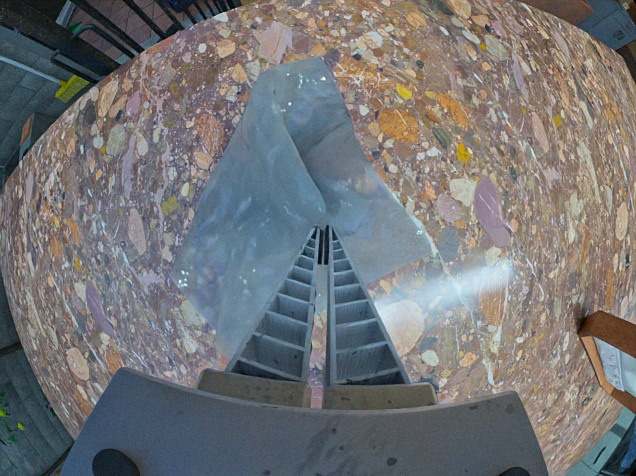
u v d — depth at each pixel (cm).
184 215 22.4
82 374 25.5
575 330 20.2
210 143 21.7
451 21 19.1
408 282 21.5
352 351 6.3
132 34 109.6
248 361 5.7
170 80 21.6
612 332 12.4
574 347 20.4
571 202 19.4
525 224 20.2
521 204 20.1
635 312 18.3
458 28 19.1
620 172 17.7
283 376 5.4
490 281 20.9
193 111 21.6
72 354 25.4
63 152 23.2
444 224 20.9
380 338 7.0
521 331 20.9
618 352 12.5
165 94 21.7
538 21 17.2
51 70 70.4
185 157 22.0
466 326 21.3
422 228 21.1
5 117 66.8
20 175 24.4
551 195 19.7
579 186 19.1
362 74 20.4
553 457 21.6
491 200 20.4
